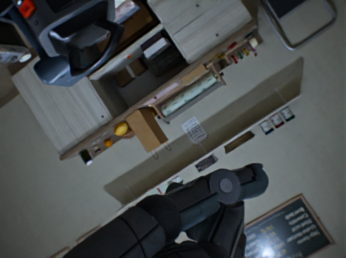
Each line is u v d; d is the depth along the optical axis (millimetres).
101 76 3294
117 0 707
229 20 2871
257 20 3333
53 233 3910
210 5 2891
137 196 3690
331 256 3359
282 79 3329
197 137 3522
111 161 3717
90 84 3142
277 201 3419
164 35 3204
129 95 3607
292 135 3348
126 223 191
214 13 2889
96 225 3803
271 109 3367
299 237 3395
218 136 3483
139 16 3319
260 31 3335
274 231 3436
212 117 3481
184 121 3537
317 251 3363
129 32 3346
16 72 3324
